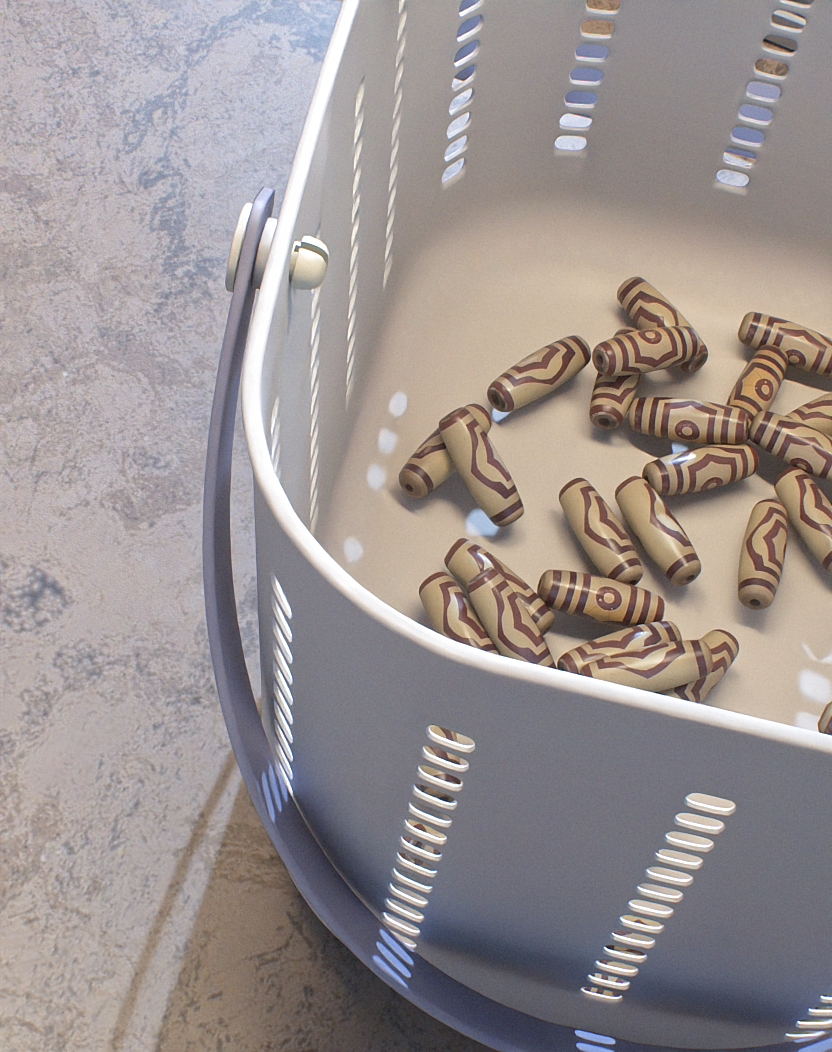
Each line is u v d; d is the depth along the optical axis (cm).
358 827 53.8
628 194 74.9
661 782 47.3
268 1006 61.8
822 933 52.0
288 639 50.1
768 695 68.8
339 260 59.3
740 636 69.8
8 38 79.6
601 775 47.6
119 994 61.4
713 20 68.4
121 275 74.5
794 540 72.0
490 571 66.3
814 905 50.8
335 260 58.5
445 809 50.6
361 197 61.2
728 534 71.8
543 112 72.0
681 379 74.9
